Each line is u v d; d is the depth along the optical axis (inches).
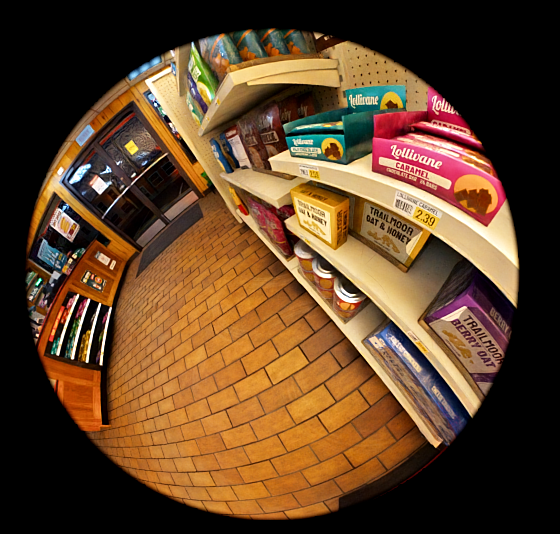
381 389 15.87
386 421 12.78
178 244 67.42
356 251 12.29
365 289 11.00
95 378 31.59
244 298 34.44
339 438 13.93
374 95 5.58
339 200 9.53
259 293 33.67
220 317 33.96
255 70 5.81
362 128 5.25
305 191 11.70
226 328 31.74
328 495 7.92
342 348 21.67
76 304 39.60
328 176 7.77
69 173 32.92
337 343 22.41
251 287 35.44
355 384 17.89
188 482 12.26
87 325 41.27
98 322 48.32
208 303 37.84
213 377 26.25
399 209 5.10
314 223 13.06
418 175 3.69
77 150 29.04
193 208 90.86
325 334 23.97
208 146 32.15
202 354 30.11
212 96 11.17
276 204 16.86
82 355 30.57
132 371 34.64
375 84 6.08
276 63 5.64
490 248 1.99
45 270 45.06
